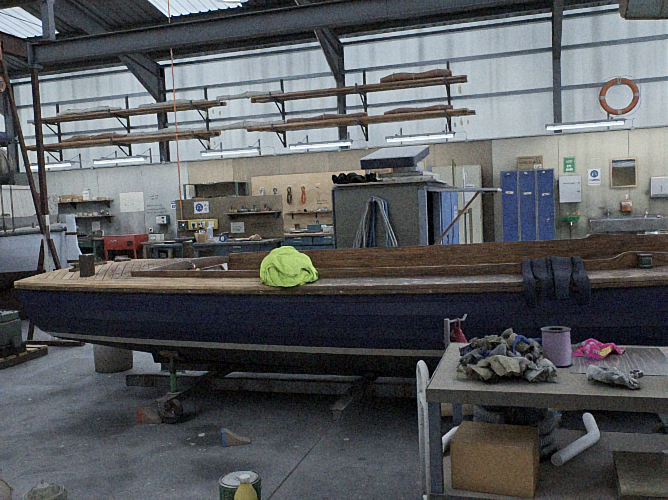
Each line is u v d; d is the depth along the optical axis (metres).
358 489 2.953
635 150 11.047
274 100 12.382
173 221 13.732
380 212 5.730
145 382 4.573
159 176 13.746
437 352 3.311
